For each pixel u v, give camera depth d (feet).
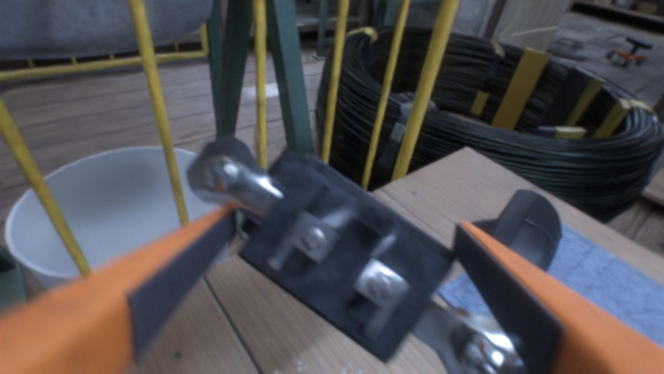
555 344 0.219
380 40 5.737
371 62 5.700
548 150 3.180
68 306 0.199
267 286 1.023
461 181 1.569
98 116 5.332
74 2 1.107
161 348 0.851
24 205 2.280
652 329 1.048
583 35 14.925
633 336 0.204
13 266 3.096
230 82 2.780
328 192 0.387
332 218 0.383
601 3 18.707
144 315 0.238
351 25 9.326
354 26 9.412
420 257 0.371
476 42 6.163
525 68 5.885
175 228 3.427
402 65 6.366
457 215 1.379
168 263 0.268
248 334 0.904
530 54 5.755
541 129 3.338
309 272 0.369
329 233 0.362
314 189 0.378
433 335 0.363
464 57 6.410
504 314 0.287
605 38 15.023
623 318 1.067
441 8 1.219
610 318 0.222
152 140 5.007
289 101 2.141
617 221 4.842
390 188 1.464
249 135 5.432
